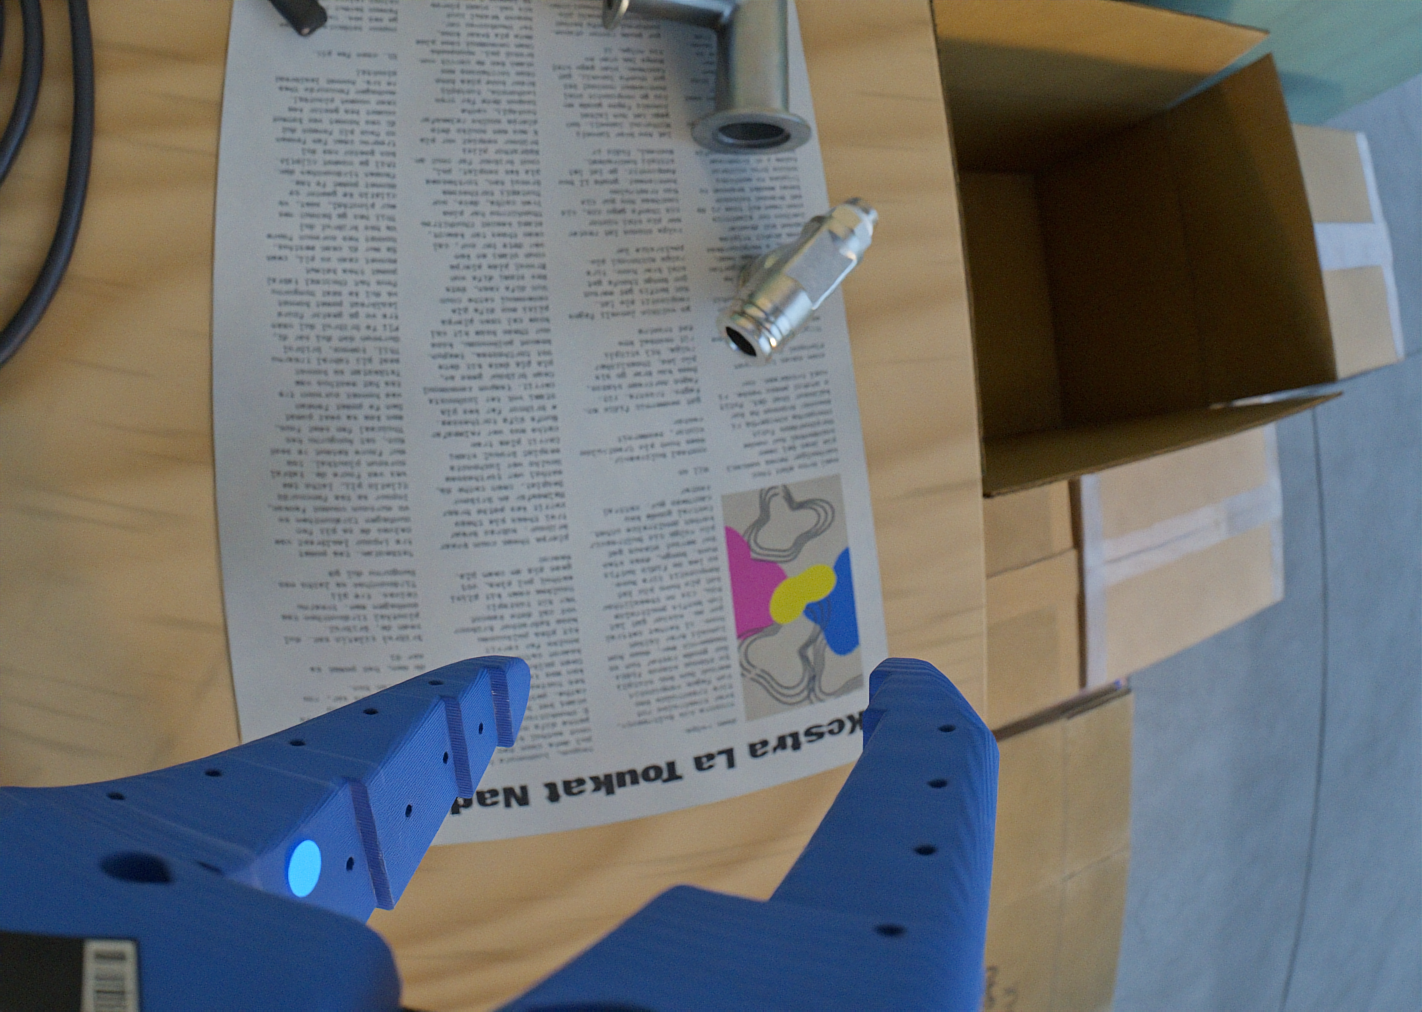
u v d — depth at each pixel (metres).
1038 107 0.665
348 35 0.279
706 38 0.322
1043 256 0.809
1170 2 0.654
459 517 0.223
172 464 0.203
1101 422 0.675
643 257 0.278
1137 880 0.754
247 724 0.173
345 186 0.257
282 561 0.200
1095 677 0.620
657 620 0.224
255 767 0.050
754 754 0.210
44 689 0.155
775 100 0.282
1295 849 0.803
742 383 0.268
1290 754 0.905
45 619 0.166
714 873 0.186
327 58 0.273
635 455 0.247
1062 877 0.674
